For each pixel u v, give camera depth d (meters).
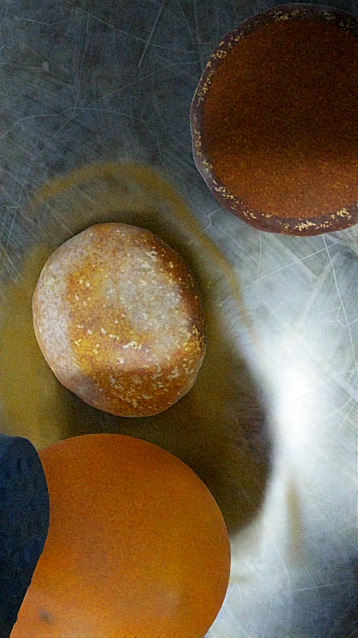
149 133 0.161
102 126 0.166
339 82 0.119
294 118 0.127
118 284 0.156
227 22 0.144
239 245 0.160
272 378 0.167
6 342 0.199
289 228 0.136
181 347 0.159
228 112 0.133
